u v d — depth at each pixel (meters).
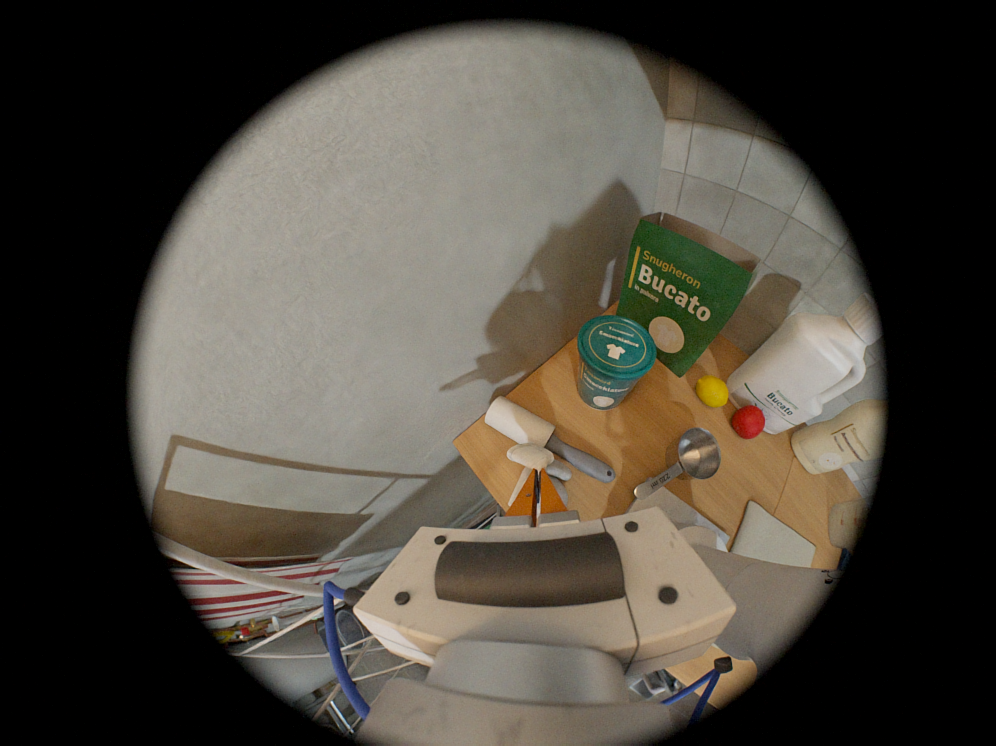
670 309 0.265
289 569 0.152
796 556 0.111
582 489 0.291
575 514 0.100
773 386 0.183
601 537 0.060
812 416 0.137
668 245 0.200
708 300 0.197
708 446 0.240
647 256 0.240
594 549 0.055
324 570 0.222
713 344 0.341
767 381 0.191
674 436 0.289
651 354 0.231
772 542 0.147
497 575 0.054
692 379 0.322
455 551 0.065
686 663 0.107
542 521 0.100
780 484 0.184
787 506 0.162
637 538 0.065
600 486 0.287
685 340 0.272
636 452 0.296
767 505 0.181
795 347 0.130
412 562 0.072
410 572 0.066
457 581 0.055
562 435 0.337
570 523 0.094
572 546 0.059
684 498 0.242
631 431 0.313
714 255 0.154
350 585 0.617
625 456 0.298
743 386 0.241
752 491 0.203
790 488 0.171
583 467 0.283
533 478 0.163
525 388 0.392
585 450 0.318
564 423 0.346
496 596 0.050
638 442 0.302
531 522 0.103
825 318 0.087
